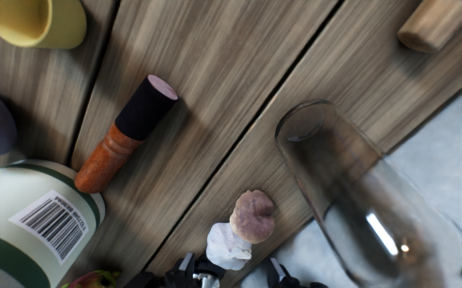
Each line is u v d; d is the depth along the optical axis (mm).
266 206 212
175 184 224
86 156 206
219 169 216
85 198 205
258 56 163
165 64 165
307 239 253
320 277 211
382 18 151
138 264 292
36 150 202
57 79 170
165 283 126
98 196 223
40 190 173
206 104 181
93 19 150
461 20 130
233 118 188
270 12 149
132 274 304
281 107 182
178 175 218
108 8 147
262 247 275
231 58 163
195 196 233
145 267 305
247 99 179
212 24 152
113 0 145
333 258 209
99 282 258
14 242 140
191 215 246
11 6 132
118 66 166
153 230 259
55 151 203
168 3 146
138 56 162
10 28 130
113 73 168
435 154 177
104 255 282
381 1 146
